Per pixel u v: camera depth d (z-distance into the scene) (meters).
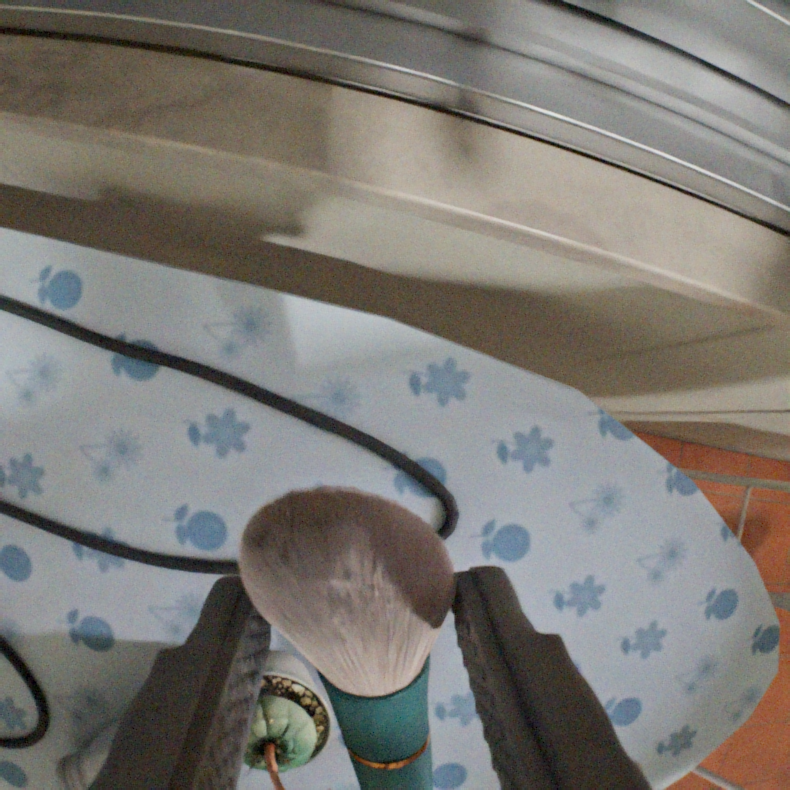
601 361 0.567
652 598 0.337
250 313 0.315
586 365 0.606
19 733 0.262
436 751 0.306
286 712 0.233
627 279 0.316
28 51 0.219
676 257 0.260
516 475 0.330
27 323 0.292
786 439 0.890
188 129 0.229
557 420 0.337
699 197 0.289
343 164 0.238
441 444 0.325
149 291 0.306
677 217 0.262
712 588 0.345
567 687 0.084
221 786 0.073
